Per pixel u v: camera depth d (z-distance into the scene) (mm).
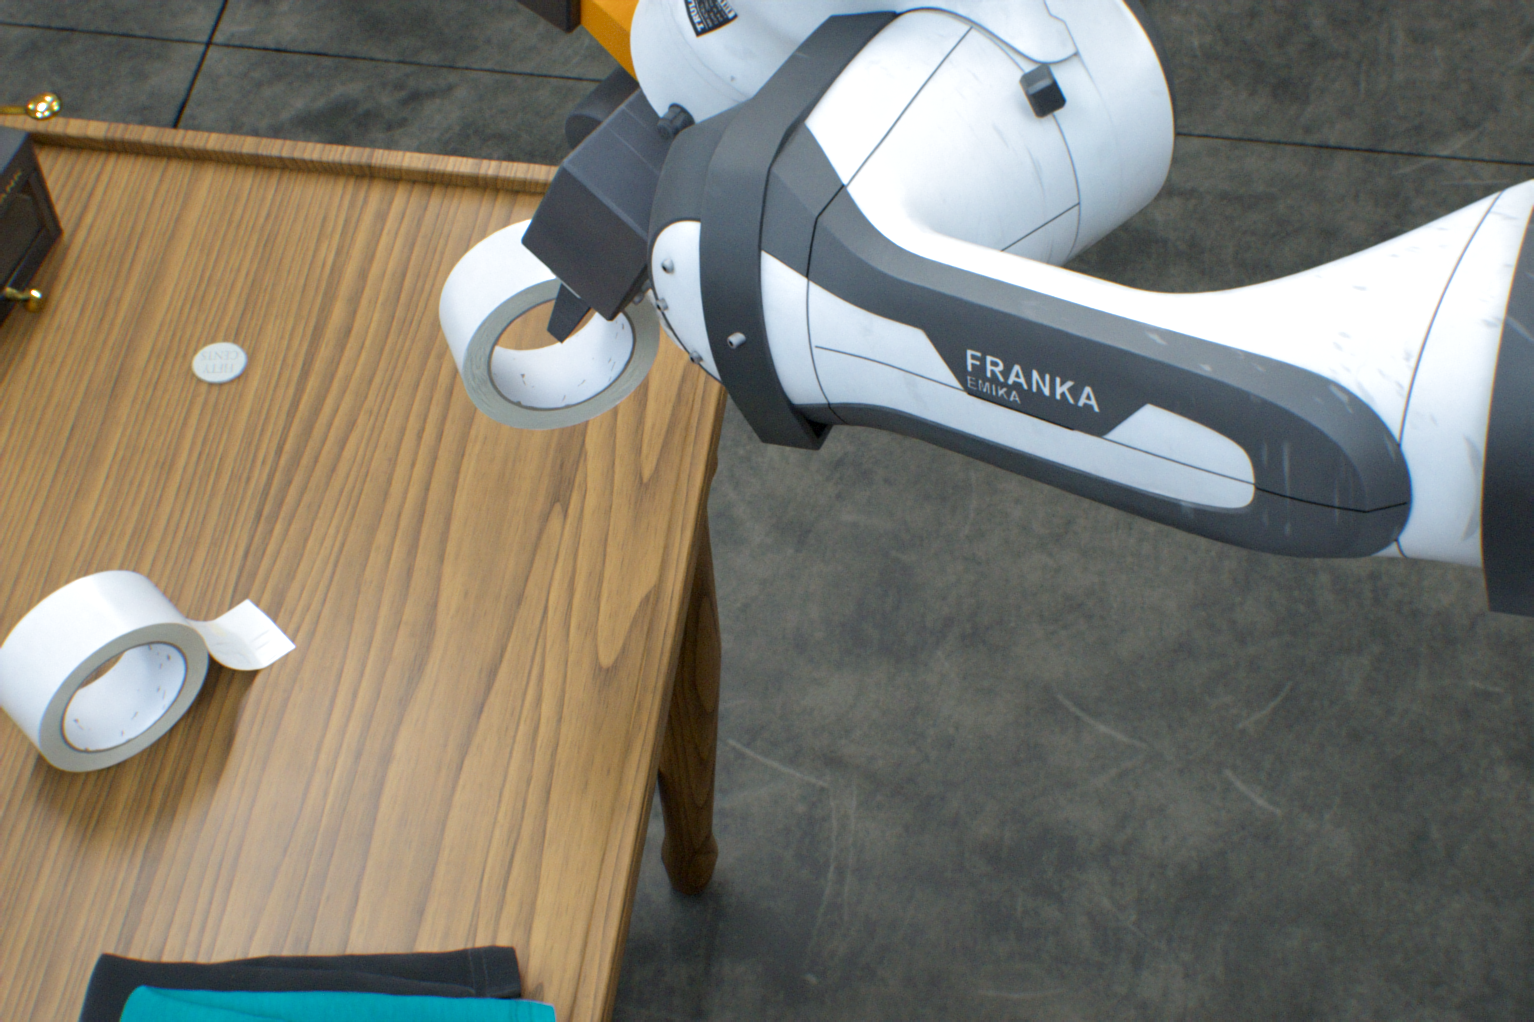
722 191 678
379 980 1063
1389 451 585
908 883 1969
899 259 657
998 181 701
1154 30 747
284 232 1377
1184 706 2077
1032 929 1944
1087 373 621
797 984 1913
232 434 1284
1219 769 2038
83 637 1092
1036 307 630
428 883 1117
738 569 2167
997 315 634
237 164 1411
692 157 696
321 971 1065
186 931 1101
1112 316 620
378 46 2600
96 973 1058
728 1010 1899
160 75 2570
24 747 1162
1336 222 2439
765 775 2033
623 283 882
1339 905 1958
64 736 1112
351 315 1337
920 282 649
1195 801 2018
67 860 1124
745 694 2084
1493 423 571
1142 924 1947
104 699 1163
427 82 2565
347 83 2564
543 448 1278
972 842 1993
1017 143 704
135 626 1099
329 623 1208
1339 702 2080
